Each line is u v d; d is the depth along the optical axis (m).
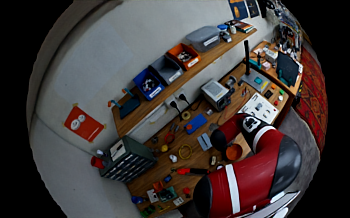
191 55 0.711
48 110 0.452
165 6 0.539
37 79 0.192
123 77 0.708
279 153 0.140
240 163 0.181
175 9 0.579
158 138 1.126
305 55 1.486
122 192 0.877
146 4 0.481
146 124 1.045
